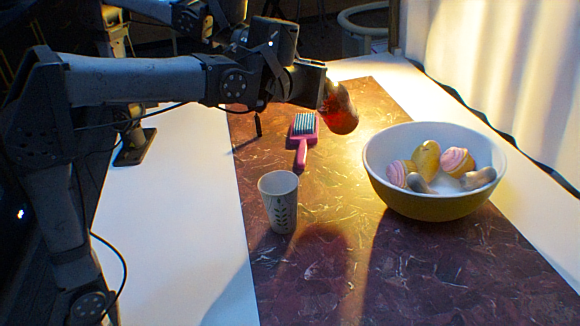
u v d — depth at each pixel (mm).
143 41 4538
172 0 898
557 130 912
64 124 491
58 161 515
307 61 738
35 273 1975
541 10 896
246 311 723
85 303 613
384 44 2701
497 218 843
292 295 739
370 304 708
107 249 883
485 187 738
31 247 2128
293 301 728
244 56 633
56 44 2972
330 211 910
